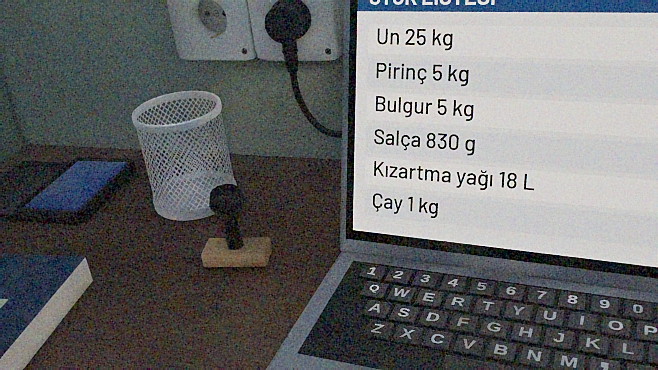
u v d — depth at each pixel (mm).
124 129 860
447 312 511
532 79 511
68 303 586
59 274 589
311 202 699
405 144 555
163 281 611
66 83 852
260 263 611
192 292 593
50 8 808
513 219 534
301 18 661
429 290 535
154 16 773
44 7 810
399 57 544
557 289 522
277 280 595
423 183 555
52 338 561
